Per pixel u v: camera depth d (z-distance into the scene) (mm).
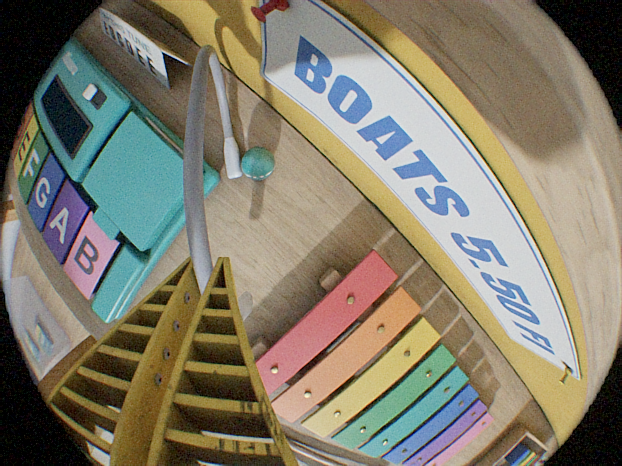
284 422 242
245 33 119
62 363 260
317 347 214
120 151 161
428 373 229
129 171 164
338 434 227
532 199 68
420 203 141
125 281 175
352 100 106
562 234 51
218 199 213
